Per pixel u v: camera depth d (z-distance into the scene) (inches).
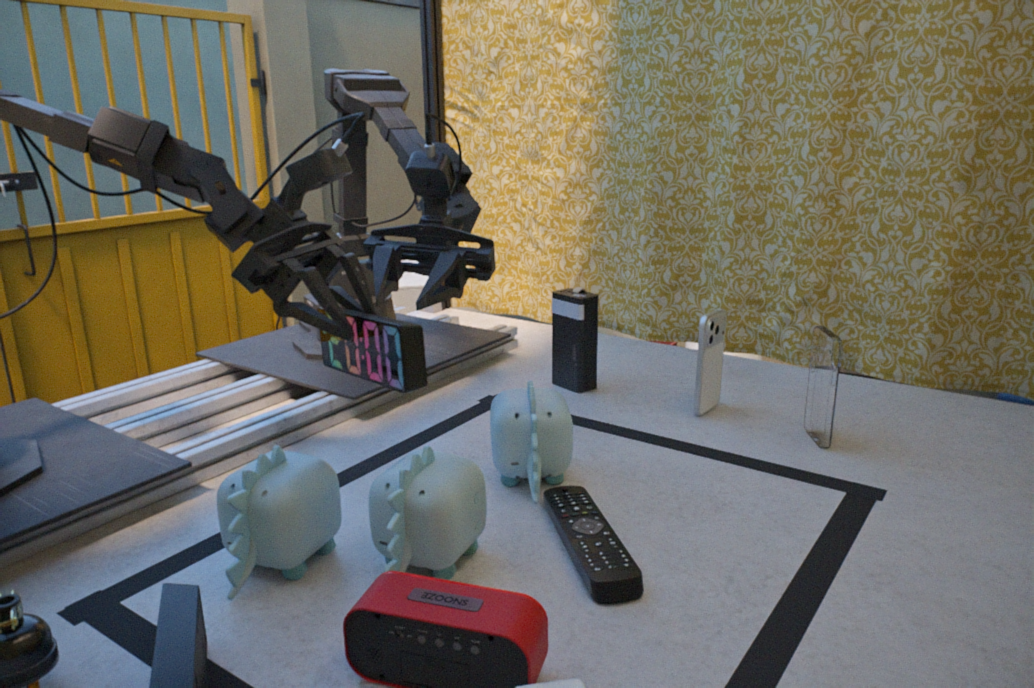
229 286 131.39
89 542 31.42
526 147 61.49
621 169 56.98
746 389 47.68
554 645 24.96
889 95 45.65
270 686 23.34
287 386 47.07
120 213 256.32
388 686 23.27
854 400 45.64
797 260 50.50
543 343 57.80
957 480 35.66
